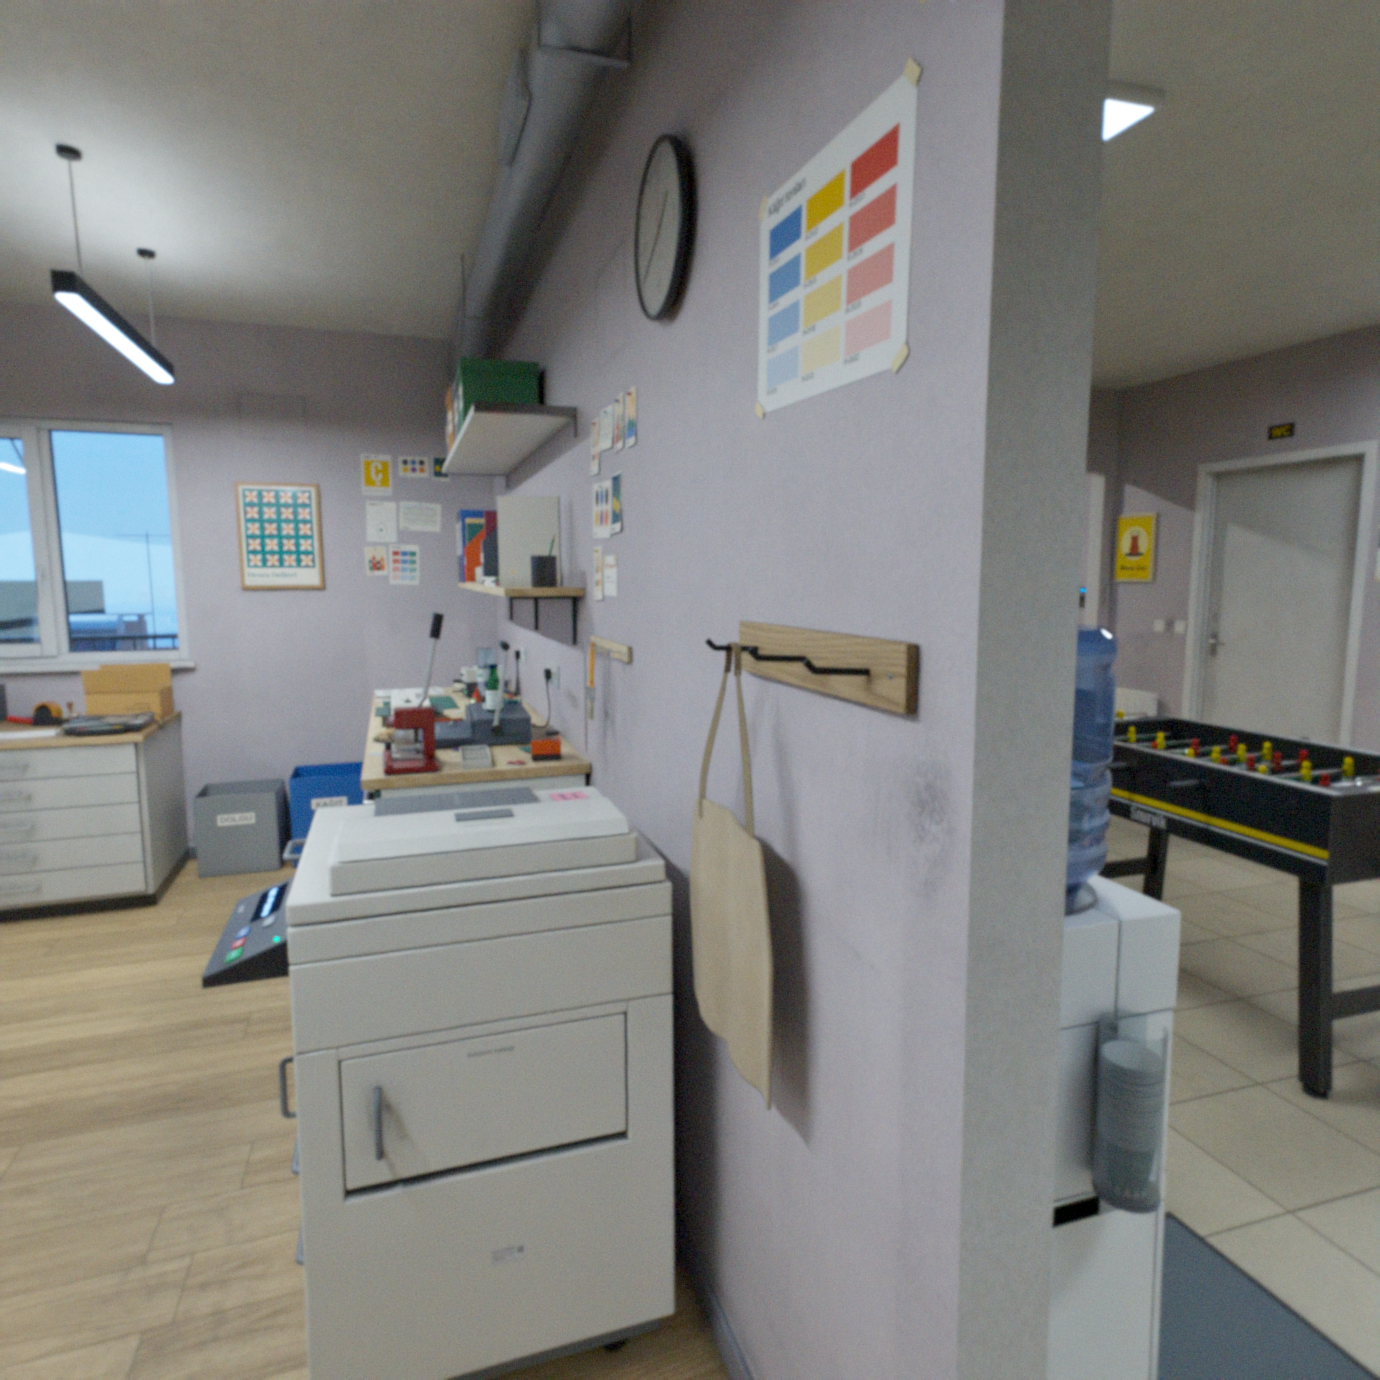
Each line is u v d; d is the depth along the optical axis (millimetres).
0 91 2355
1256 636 5368
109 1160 2278
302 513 4615
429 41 2113
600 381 2368
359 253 3489
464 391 3086
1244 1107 2479
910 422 978
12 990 3207
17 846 3761
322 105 2400
